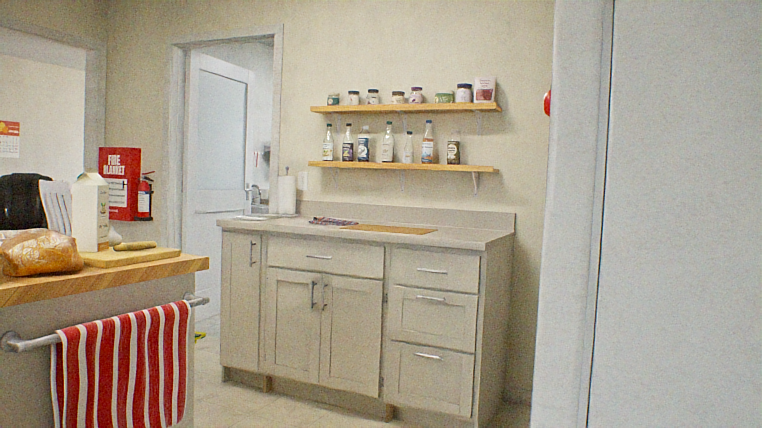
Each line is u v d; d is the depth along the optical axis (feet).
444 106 9.415
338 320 8.705
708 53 2.093
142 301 4.610
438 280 7.952
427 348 8.064
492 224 9.547
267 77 17.998
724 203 2.092
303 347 9.003
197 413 8.541
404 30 10.159
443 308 7.964
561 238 2.358
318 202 10.997
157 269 4.697
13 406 3.615
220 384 9.789
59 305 3.905
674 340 2.184
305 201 11.124
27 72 21.173
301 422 8.422
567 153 2.334
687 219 2.149
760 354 2.055
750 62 2.033
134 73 13.120
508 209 9.486
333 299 8.729
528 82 9.258
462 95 9.409
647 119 2.197
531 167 9.294
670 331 2.189
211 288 14.234
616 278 2.270
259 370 9.451
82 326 3.855
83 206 4.697
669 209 2.176
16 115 20.903
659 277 2.200
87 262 4.449
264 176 18.209
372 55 10.452
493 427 8.507
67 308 3.966
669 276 2.184
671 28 2.144
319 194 11.057
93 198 4.696
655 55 2.174
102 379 4.017
